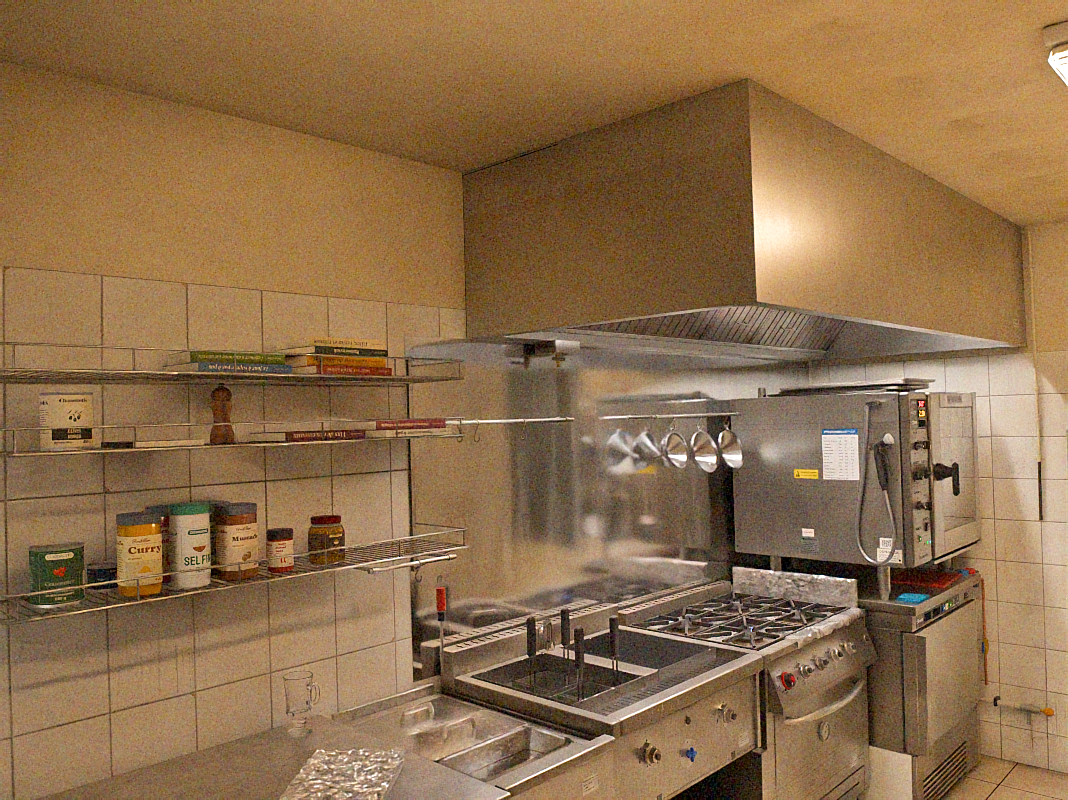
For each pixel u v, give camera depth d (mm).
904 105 2218
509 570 2811
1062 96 2170
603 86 2044
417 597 2531
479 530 2721
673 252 2161
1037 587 3739
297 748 2012
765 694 2720
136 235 1976
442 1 1602
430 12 1645
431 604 2568
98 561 1888
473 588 2693
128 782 1832
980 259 3297
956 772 3515
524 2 1616
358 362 2165
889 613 3264
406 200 2561
